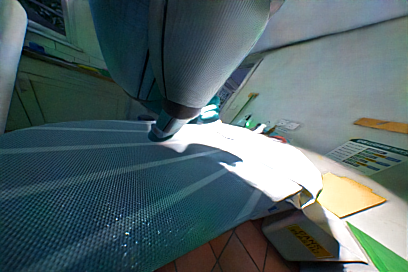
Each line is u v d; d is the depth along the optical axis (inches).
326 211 22.90
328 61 27.70
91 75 27.40
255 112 42.12
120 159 2.39
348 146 23.32
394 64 20.43
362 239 17.29
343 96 24.89
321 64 28.69
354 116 23.27
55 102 27.76
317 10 24.10
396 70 20.19
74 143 2.37
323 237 16.94
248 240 21.72
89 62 37.12
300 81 31.87
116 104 36.16
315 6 23.54
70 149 2.18
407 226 17.57
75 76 26.38
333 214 22.16
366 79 22.70
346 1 21.12
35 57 21.24
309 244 18.10
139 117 58.60
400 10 19.82
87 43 34.19
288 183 4.25
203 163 3.47
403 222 17.85
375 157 20.63
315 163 27.00
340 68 25.87
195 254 16.96
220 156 4.51
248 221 25.91
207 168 3.26
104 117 36.92
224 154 4.90
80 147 2.32
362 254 14.90
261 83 41.81
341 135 24.33
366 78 22.72
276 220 23.32
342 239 17.90
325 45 28.58
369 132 21.55
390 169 19.34
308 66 30.85
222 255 17.99
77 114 32.12
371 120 21.24
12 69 4.13
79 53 34.53
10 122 25.73
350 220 21.88
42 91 25.28
